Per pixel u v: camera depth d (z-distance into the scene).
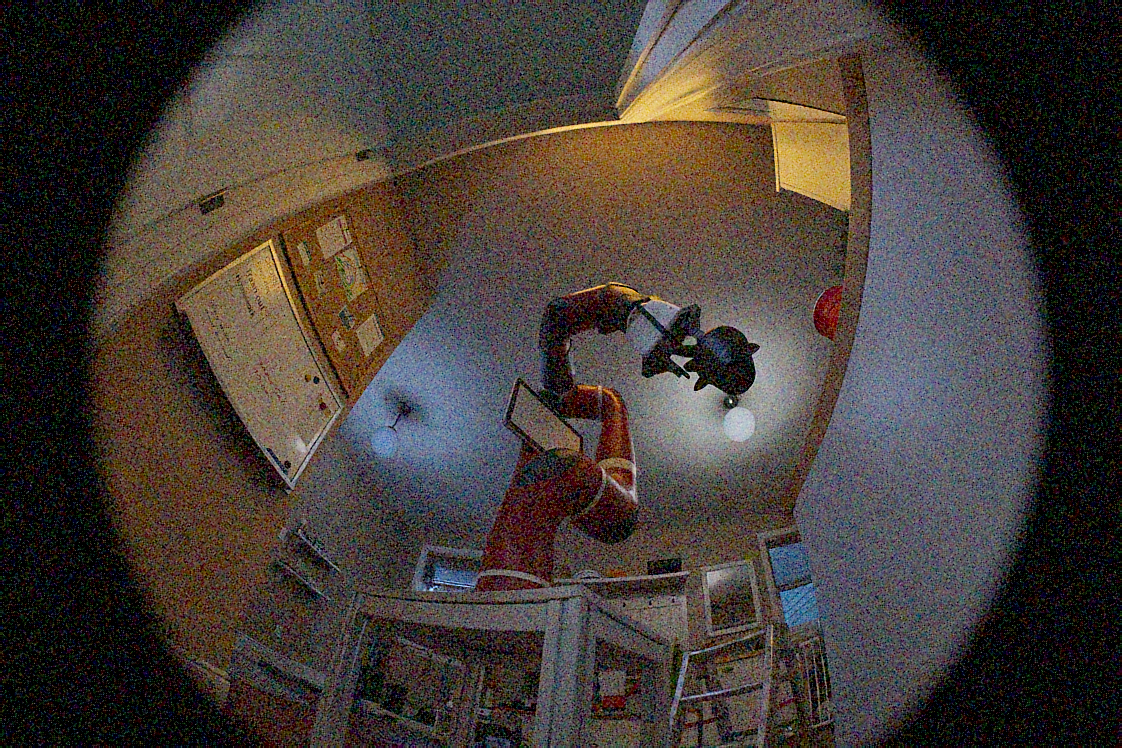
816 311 0.391
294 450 0.969
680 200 1.716
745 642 0.997
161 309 0.438
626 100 0.828
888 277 0.189
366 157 1.133
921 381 0.161
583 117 1.195
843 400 0.285
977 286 0.092
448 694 2.164
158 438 0.416
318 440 1.098
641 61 0.446
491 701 1.930
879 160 0.154
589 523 0.700
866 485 0.234
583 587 0.333
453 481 3.221
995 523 0.068
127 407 0.317
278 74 0.507
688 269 1.941
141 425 0.361
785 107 0.571
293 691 1.045
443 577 3.336
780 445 2.691
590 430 2.697
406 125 1.512
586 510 0.680
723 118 1.168
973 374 0.104
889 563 0.174
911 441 0.172
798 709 0.708
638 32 0.403
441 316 2.230
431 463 3.098
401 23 1.088
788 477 2.938
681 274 1.964
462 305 2.177
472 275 2.058
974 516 0.089
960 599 0.077
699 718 1.568
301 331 1.050
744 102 0.602
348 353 1.337
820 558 0.304
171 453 0.455
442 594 0.397
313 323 1.122
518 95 1.432
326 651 1.941
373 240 1.525
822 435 0.332
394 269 1.728
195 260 0.454
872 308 0.220
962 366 0.115
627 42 1.207
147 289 0.313
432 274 2.063
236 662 0.801
